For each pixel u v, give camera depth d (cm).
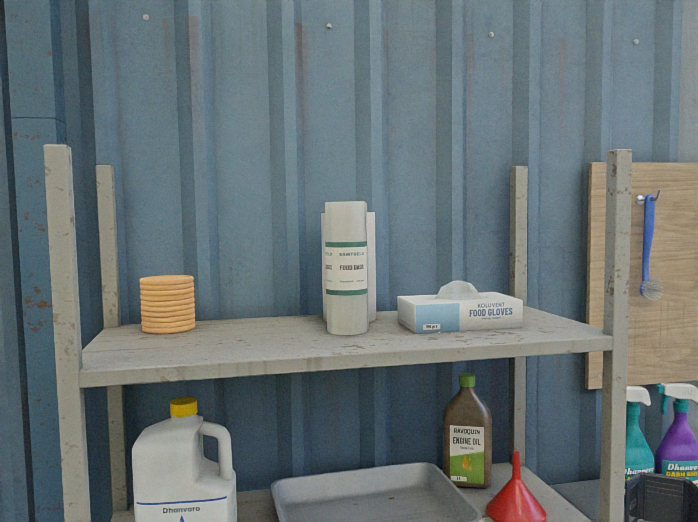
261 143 128.2
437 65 135.0
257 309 130.8
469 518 110.5
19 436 120.4
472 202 139.5
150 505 100.7
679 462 134.1
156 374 87.0
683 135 149.8
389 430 138.8
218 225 127.7
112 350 97.9
